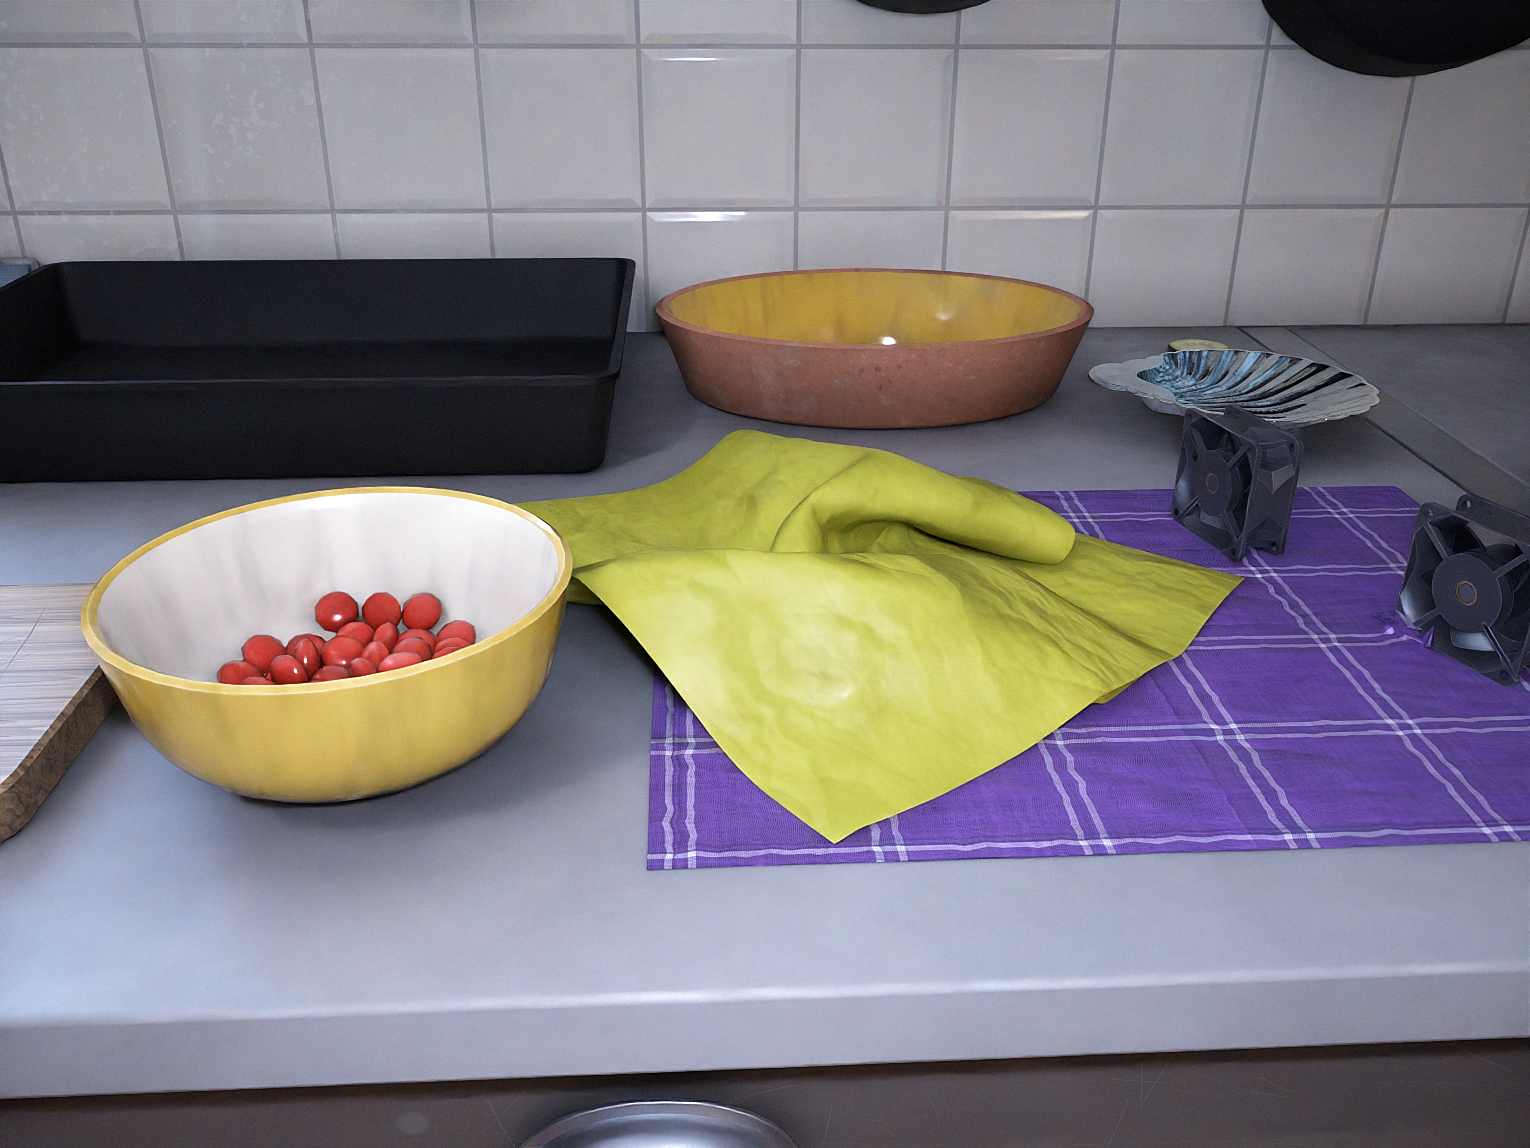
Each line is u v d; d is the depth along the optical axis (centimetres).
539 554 49.7
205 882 42.0
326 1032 37.4
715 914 40.7
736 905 41.1
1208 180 97.7
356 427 71.0
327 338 95.8
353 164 93.8
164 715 40.3
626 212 96.3
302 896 41.4
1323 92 95.5
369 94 91.9
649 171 95.2
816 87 93.4
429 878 42.2
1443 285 102.1
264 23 89.6
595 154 94.4
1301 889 42.0
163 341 95.1
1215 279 100.9
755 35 91.7
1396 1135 48.6
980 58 93.2
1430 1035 39.9
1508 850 43.8
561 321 96.4
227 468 71.9
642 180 95.4
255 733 39.7
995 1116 47.0
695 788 46.6
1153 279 100.6
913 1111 46.6
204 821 44.8
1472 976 39.0
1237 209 98.7
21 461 71.0
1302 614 58.8
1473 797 46.3
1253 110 95.8
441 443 71.8
